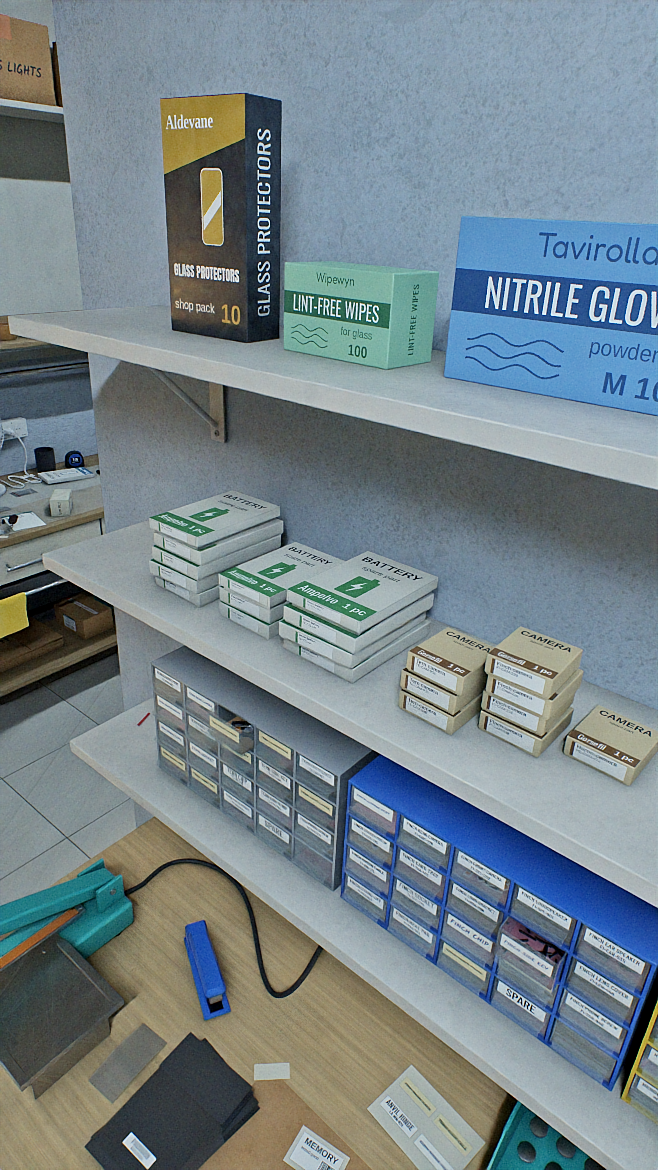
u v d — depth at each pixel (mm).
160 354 625
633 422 457
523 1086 629
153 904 1074
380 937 754
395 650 704
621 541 624
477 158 599
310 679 669
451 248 638
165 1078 843
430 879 692
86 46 844
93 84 856
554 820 524
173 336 684
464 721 613
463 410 467
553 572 675
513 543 692
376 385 525
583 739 577
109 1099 837
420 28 595
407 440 732
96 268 961
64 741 2768
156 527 779
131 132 841
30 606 3244
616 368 480
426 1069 881
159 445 995
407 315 575
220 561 777
